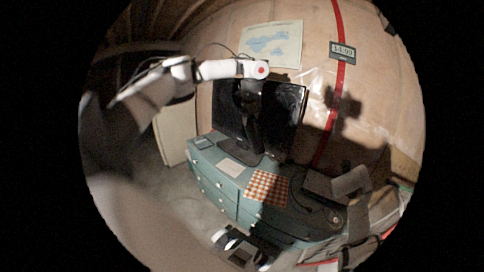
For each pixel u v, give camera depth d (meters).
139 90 0.101
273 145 0.659
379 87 0.298
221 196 0.756
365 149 0.453
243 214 0.639
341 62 0.443
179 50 1.670
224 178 0.618
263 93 0.612
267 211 0.464
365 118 0.429
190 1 0.510
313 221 0.331
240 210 0.642
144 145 1.631
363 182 0.155
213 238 0.543
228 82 0.752
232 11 0.763
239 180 0.590
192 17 0.943
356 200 0.485
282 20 0.555
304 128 0.737
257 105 0.456
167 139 1.237
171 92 0.198
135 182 0.791
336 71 0.502
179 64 0.186
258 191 0.527
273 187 0.562
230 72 0.301
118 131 0.062
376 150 0.387
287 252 0.504
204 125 1.603
